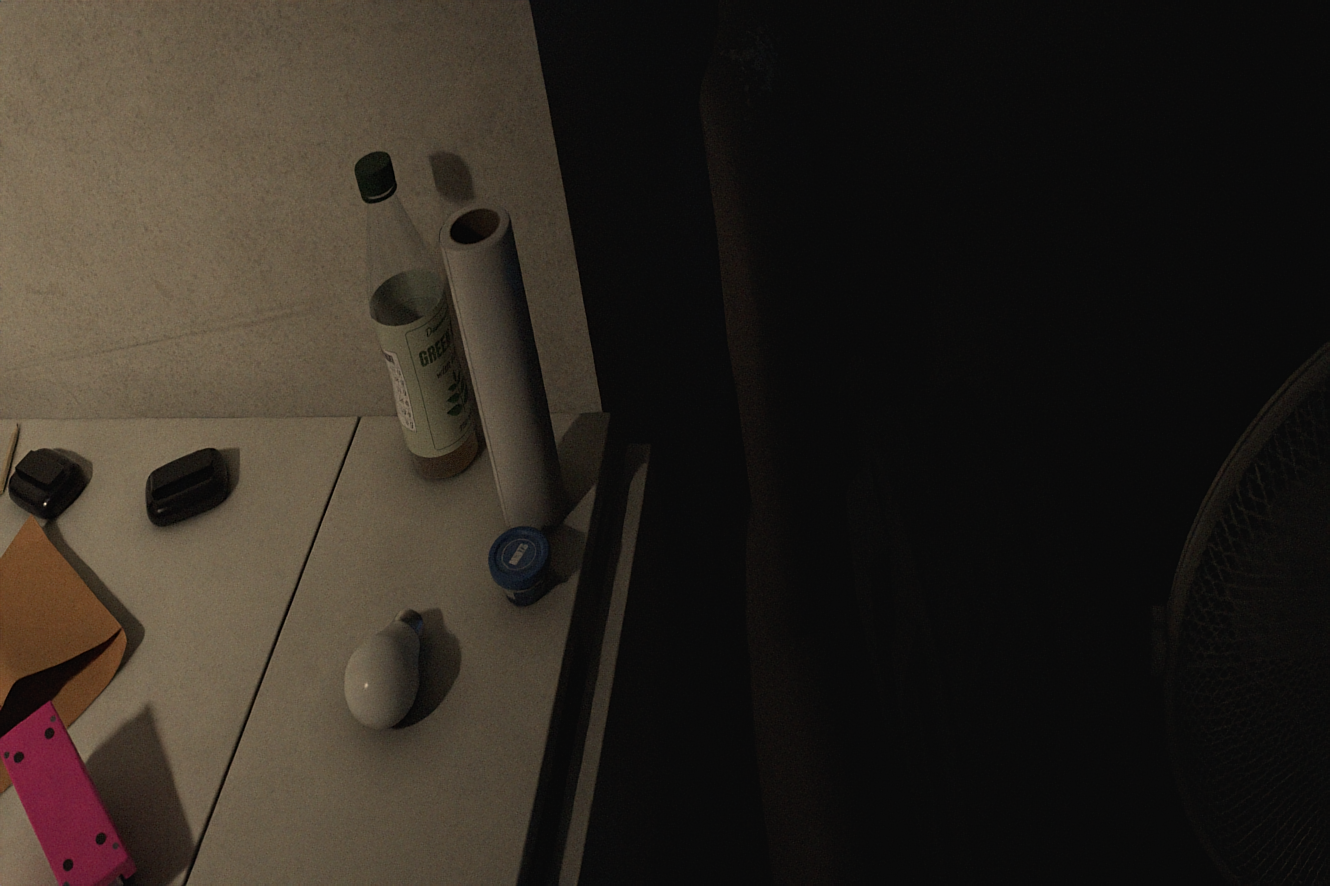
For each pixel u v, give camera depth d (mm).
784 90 980
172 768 1000
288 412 1338
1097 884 769
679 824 1273
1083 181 1070
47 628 1118
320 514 1171
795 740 1045
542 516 1063
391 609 1062
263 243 1229
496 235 946
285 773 967
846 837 968
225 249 1247
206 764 994
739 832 1636
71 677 1103
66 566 1185
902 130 1068
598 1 1262
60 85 1203
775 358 971
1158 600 1222
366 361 1268
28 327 1394
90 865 873
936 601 759
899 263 1114
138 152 1217
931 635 754
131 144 1214
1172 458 1138
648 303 1455
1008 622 740
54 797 910
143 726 1040
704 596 1813
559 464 1071
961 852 796
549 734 930
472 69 1064
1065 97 1044
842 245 1114
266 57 1118
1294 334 1089
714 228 2026
